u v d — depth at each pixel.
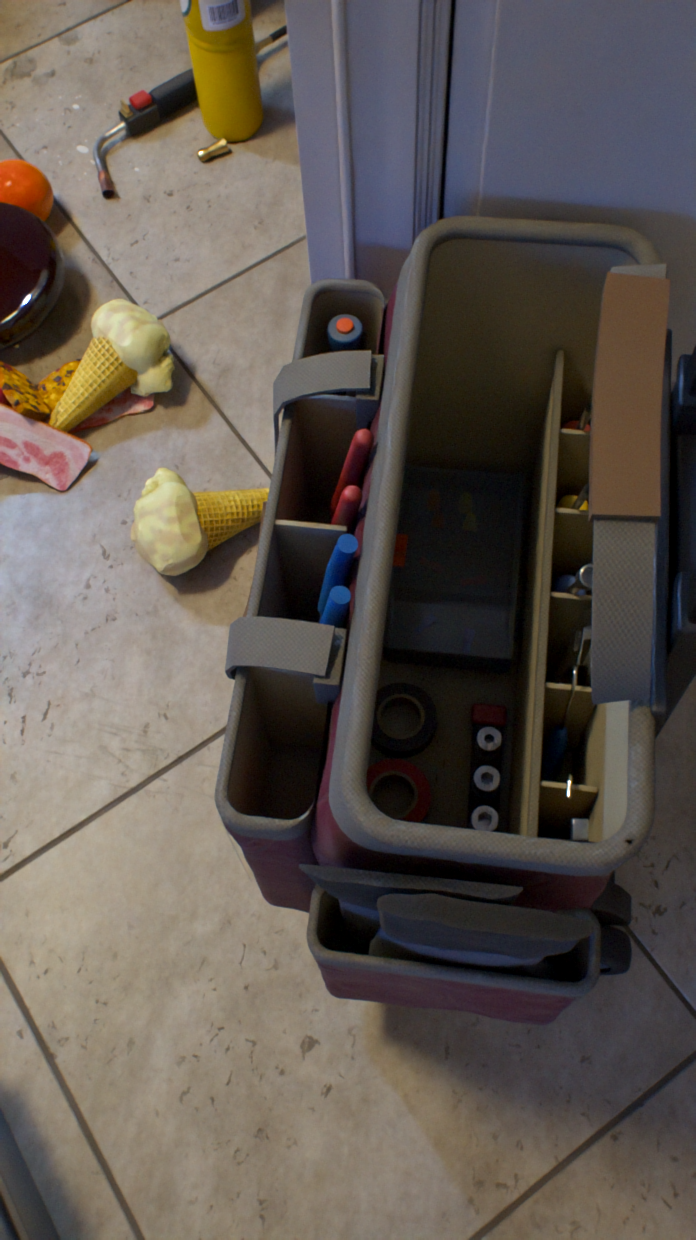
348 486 0.731
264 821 0.676
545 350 0.901
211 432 1.214
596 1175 0.902
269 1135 0.921
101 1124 0.929
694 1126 0.915
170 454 1.204
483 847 0.607
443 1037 0.947
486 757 0.953
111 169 1.380
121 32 1.478
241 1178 0.909
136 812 1.038
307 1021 0.956
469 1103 0.926
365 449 0.744
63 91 1.437
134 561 1.150
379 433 0.750
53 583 1.142
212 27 1.254
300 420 0.837
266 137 1.394
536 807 0.739
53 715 1.081
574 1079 0.931
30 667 1.104
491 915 0.620
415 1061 0.940
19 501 1.185
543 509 0.881
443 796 0.957
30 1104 0.938
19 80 1.447
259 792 0.821
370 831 0.614
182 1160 0.916
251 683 0.739
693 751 1.045
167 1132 0.925
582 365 0.911
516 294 0.849
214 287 1.301
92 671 1.100
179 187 1.365
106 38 1.475
